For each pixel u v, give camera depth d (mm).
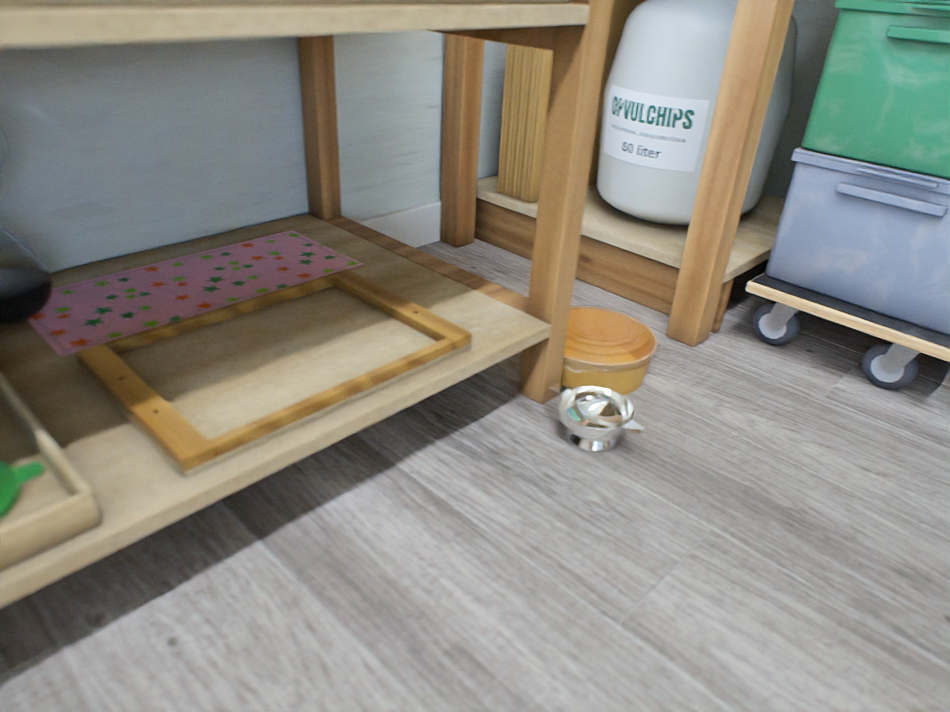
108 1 429
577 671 620
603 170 1325
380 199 1380
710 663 635
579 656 634
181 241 1117
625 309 1273
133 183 1029
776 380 1080
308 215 1240
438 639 642
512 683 607
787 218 1074
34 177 934
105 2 428
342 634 641
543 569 722
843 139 983
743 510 816
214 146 1096
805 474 881
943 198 922
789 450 923
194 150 1075
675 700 601
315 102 1127
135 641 624
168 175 1061
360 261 1071
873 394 1058
